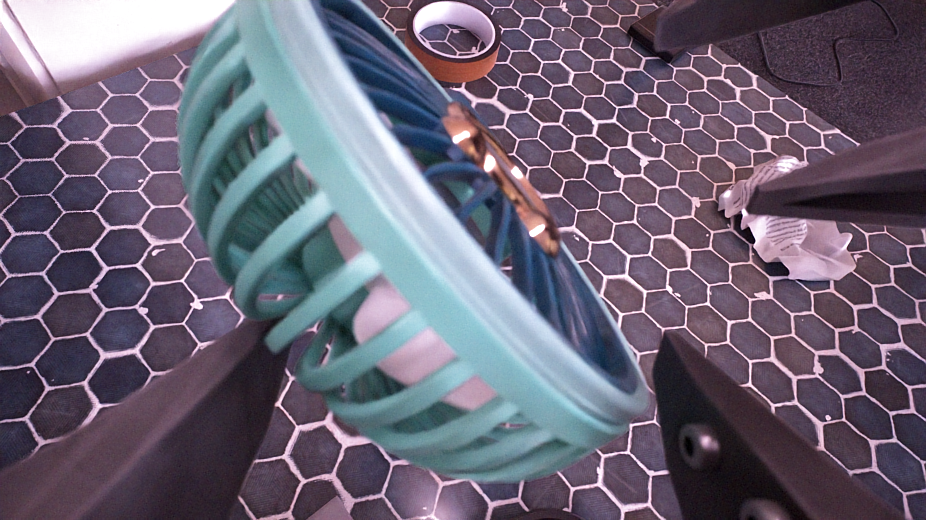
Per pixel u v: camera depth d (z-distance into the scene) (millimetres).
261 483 374
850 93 1867
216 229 75
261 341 93
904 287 527
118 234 447
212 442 83
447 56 562
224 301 431
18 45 501
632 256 504
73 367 395
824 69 1912
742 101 625
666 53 633
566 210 519
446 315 67
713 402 85
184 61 544
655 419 432
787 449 77
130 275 432
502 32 630
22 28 490
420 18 596
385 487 382
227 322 424
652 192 544
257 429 96
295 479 378
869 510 69
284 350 105
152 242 448
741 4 139
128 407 76
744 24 146
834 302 508
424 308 67
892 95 1886
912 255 547
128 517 68
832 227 531
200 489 82
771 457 75
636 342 462
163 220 458
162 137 498
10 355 394
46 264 428
